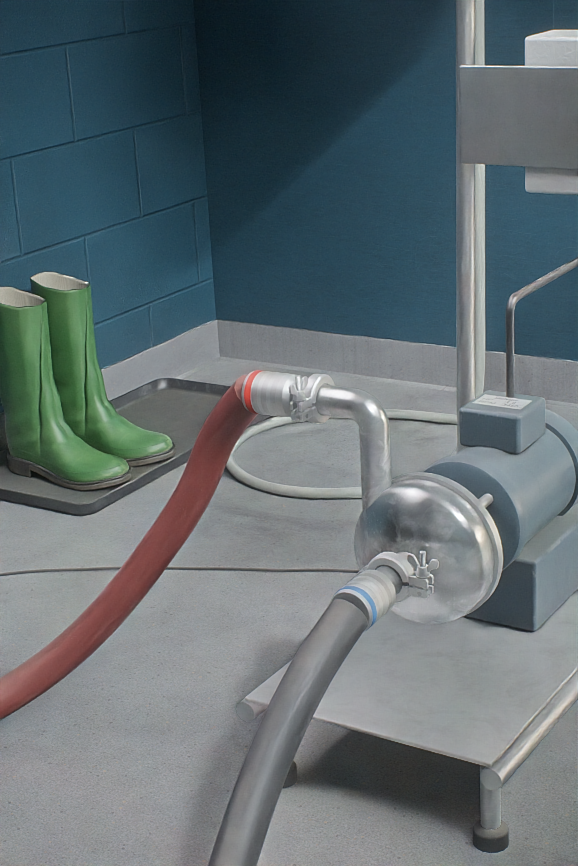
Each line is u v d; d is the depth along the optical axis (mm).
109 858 1852
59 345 3118
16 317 2973
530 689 1910
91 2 3255
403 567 1830
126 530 2815
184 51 3551
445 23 3234
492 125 2199
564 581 2117
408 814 1905
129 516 2878
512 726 1829
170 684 2254
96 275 3391
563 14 3090
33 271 3214
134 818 1930
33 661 2132
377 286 3525
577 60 2112
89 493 2990
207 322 3776
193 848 1862
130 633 2418
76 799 1978
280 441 3226
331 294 3599
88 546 2754
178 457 3092
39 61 3144
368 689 1932
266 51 3490
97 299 3405
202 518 2849
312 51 3426
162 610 2490
